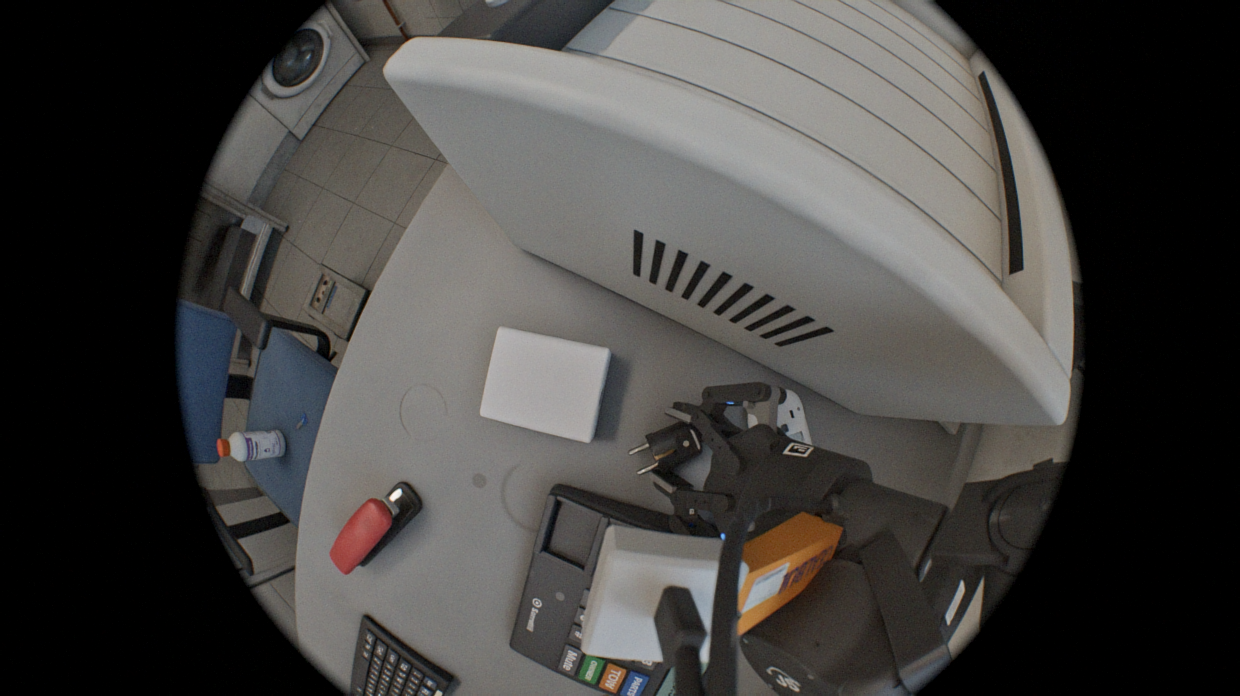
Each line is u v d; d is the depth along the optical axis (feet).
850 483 0.479
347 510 0.981
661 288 0.786
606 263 0.800
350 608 0.917
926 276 0.294
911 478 0.988
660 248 0.572
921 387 0.526
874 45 0.497
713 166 0.321
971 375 0.377
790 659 0.252
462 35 0.357
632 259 0.693
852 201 0.298
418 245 1.106
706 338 1.058
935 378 0.461
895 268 0.307
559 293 1.078
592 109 0.320
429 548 0.970
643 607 0.231
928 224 0.299
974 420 0.498
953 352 0.362
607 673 0.760
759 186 0.316
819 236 0.333
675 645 0.176
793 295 0.494
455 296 1.080
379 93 4.059
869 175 0.445
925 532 0.322
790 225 0.344
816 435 1.016
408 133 3.901
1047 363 0.273
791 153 0.304
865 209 0.297
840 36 0.495
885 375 0.577
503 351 0.938
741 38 0.483
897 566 0.278
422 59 0.331
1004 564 0.168
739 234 0.415
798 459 0.543
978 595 0.595
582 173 0.448
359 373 1.048
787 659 0.257
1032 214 0.342
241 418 3.376
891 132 0.459
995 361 0.307
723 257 0.497
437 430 1.024
